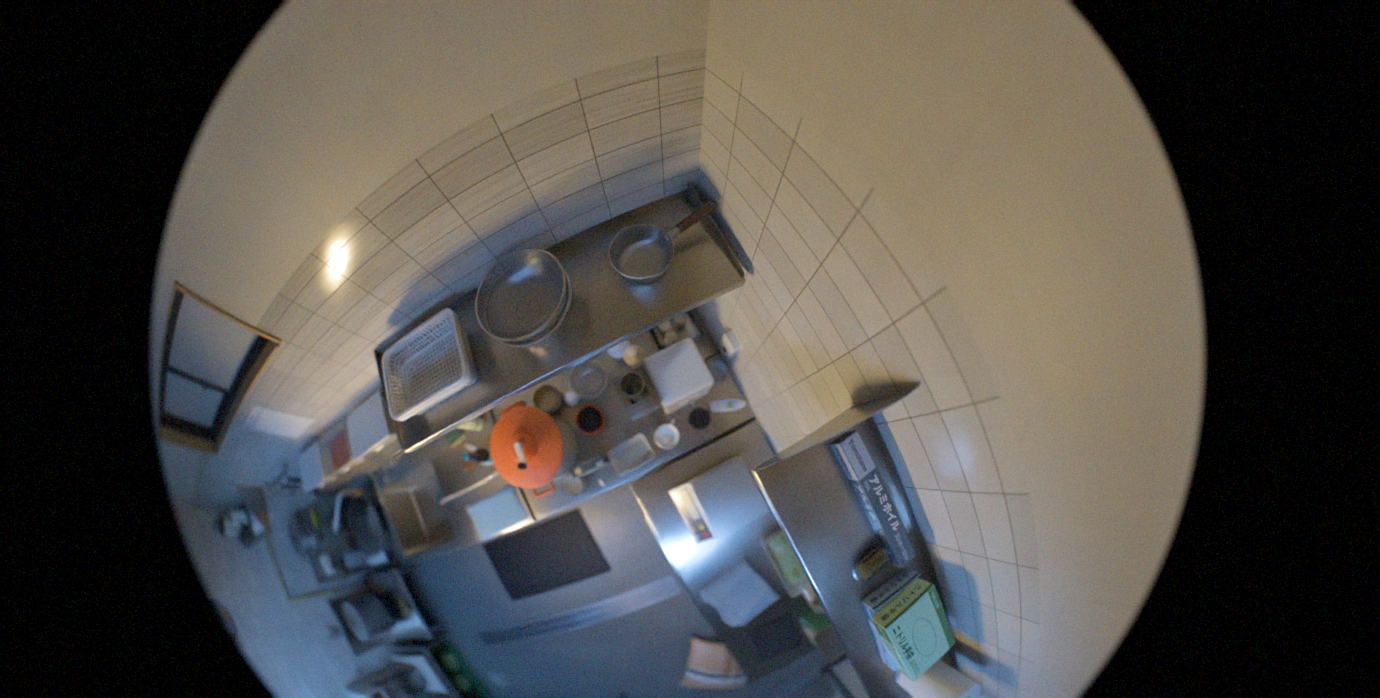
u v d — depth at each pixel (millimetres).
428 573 1847
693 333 1498
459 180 469
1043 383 196
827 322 593
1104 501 101
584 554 1969
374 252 462
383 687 709
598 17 313
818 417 810
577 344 742
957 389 336
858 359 545
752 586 1184
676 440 1335
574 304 769
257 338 350
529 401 1416
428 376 721
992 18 65
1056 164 103
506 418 1147
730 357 1246
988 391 282
